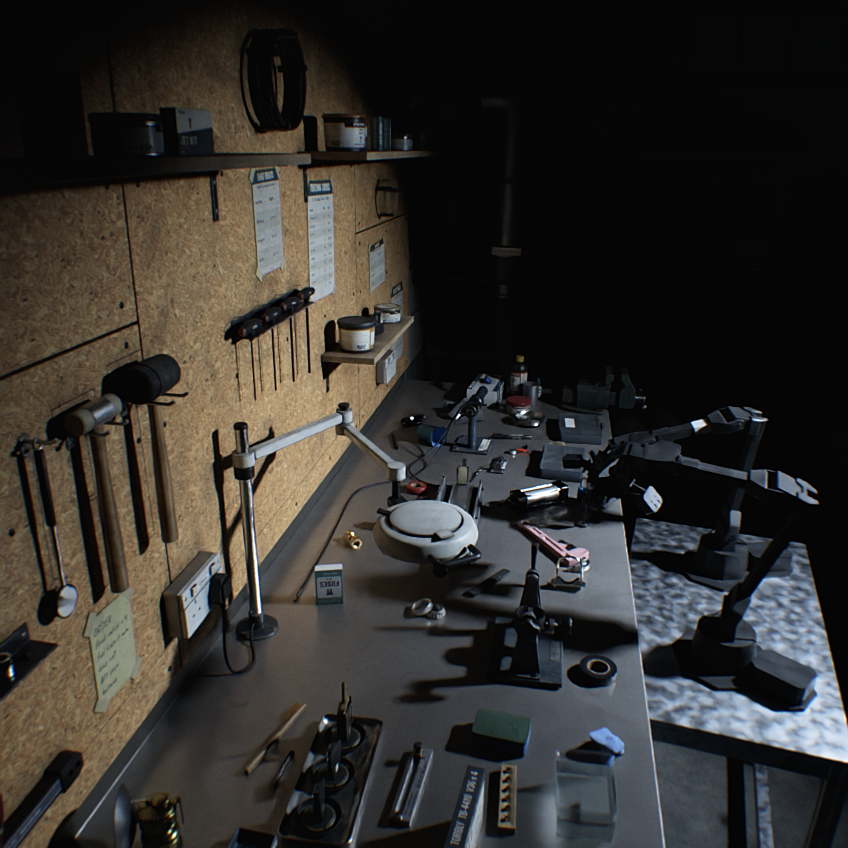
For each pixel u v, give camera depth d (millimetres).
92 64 975
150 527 1210
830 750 1386
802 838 2113
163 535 1179
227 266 1423
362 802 1152
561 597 1693
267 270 1614
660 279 5826
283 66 1561
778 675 1510
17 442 888
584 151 6247
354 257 2286
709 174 6130
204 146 1085
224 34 1337
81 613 1038
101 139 884
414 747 1222
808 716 1473
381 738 1280
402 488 2226
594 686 1411
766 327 6007
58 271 942
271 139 1586
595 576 1778
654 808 1143
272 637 1543
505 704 1363
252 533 1486
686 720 1465
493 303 4520
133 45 1063
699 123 5682
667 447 1559
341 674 1437
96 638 1075
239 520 1564
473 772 1079
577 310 6698
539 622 1448
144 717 1227
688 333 6392
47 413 940
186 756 1234
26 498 912
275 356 1701
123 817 1005
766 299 6357
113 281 1061
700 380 6403
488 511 2092
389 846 1077
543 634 1540
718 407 5737
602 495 1662
